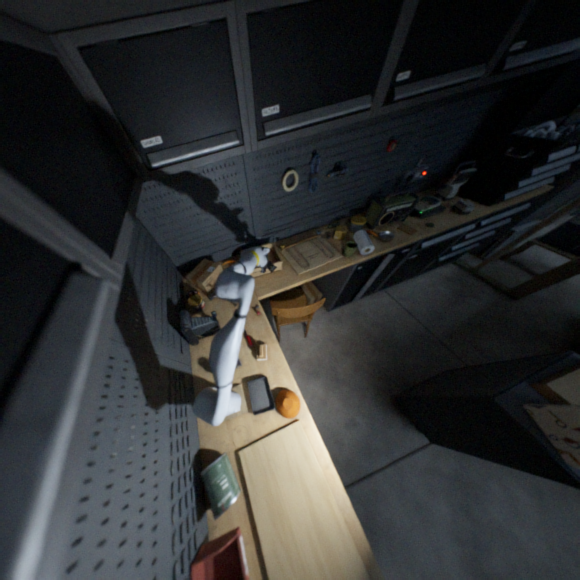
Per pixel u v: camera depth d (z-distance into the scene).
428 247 1.455
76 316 0.200
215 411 0.465
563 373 0.722
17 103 0.249
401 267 1.613
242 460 0.641
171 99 0.535
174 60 0.482
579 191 1.651
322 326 1.897
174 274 1.163
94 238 0.300
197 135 0.620
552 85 0.975
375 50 0.607
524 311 1.698
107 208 0.372
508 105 1.166
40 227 0.214
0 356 0.142
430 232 1.234
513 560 0.942
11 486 0.114
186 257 1.230
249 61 0.528
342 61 0.600
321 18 0.513
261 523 0.546
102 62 0.447
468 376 1.052
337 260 1.197
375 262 1.324
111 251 0.333
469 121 1.158
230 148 0.687
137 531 0.354
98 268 0.282
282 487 0.586
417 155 1.230
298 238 1.403
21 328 0.162
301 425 0.678
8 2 0.268
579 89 1.064
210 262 1.193
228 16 0.457
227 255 1.351
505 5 0.633
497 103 1.125
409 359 1.589
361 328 1.823
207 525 0.564
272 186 1.040
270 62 0.545
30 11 0.303
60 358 0.169
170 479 0.487
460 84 0.797
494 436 0.772
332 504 0.549
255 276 1.215
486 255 2.086
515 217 1.776
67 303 0.202
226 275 0.420
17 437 0.127
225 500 0.525
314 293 1.890
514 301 1.770
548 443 0.635
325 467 0.610
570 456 0.593
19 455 0.123
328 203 1.292
